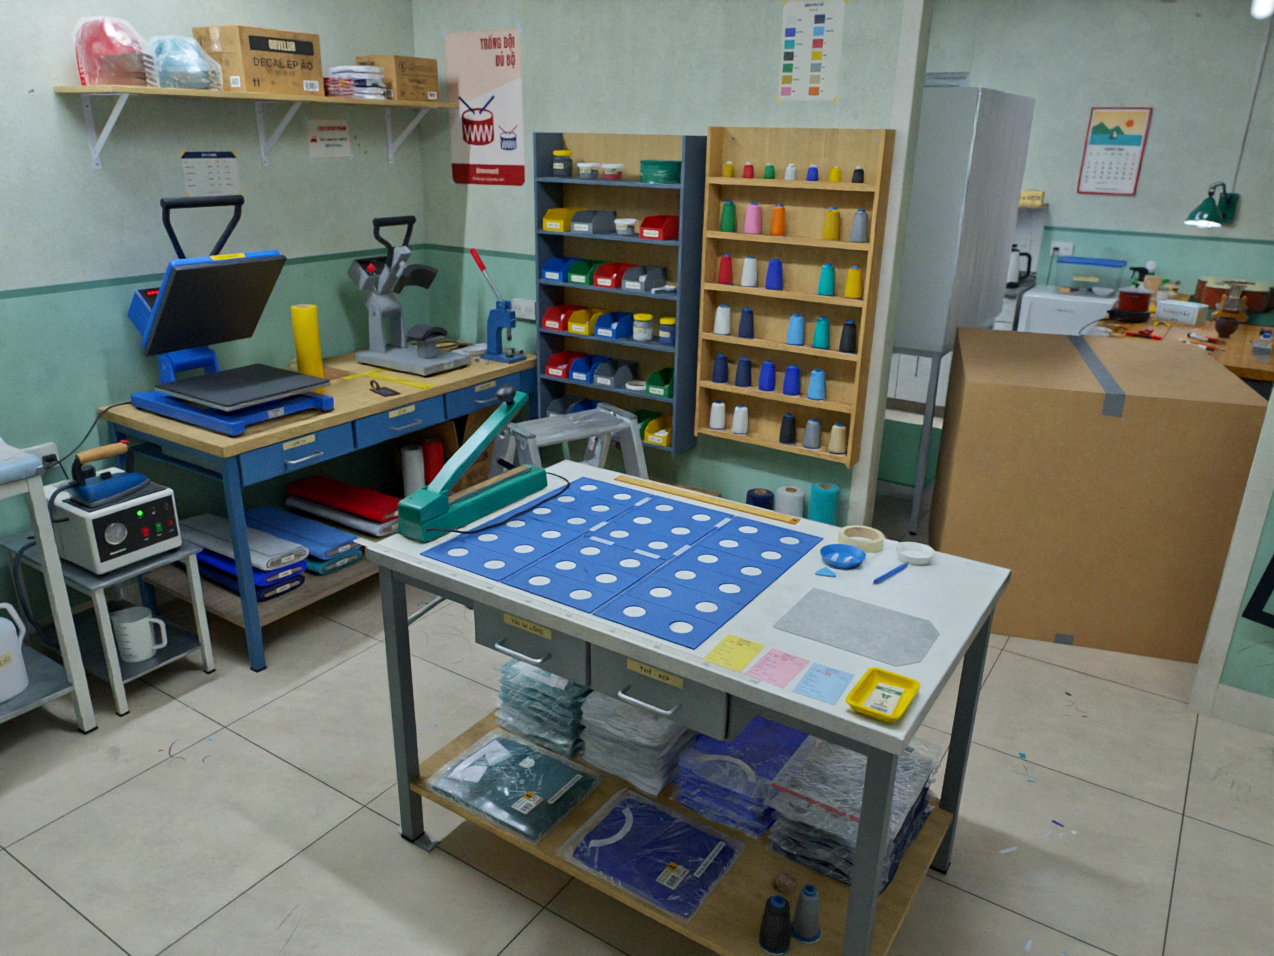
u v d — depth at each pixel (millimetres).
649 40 3251
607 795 2204
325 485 3683
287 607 3050
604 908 2111
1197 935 2072
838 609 1797
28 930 2022
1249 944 2052
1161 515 3017
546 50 3493
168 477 3325
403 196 3959
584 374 3621
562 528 2134
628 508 2253
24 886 2138
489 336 3786
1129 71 5160
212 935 2019
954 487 3176
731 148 3189
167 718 2753
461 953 1988
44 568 2494
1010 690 2982
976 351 3446
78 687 2625
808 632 1711
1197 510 2981
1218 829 2395
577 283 3514
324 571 3263
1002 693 2965
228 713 2782
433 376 3515
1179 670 3116
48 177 2796
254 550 3100
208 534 3213
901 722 1455
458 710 2820
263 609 3034
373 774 2533
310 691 2899
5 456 2398
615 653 1705
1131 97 5190
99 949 1979
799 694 1523
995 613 3293
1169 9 4983
